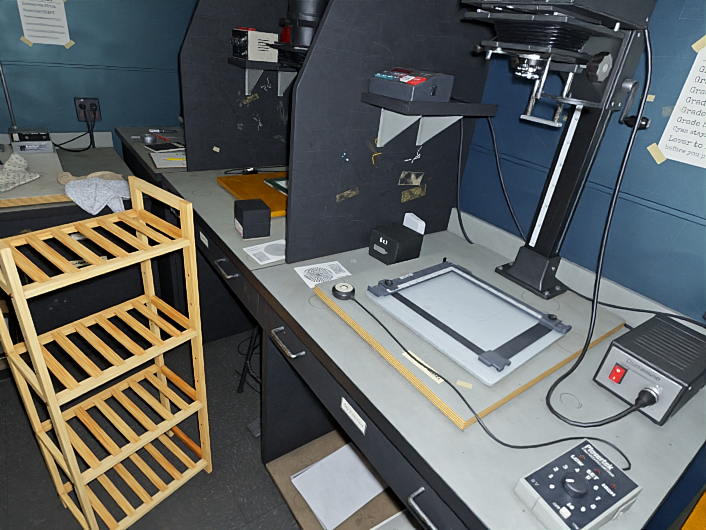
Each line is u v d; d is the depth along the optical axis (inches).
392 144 43.18
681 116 33.49
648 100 35.07
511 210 43.61
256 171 66.80
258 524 52.04
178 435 59.07
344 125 38.70
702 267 34.38
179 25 83.14
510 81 44.87
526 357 30.79
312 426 56.92
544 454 25.08
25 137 70.70
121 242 65.13
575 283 42.75
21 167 62.73
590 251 41.62
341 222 43.87
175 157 69.72
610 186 38.93
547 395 29.30
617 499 21.09
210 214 50.94
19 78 72.44
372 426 29.32
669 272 36.41
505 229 49.07
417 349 30.84
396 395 28.01
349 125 39.02
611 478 22.07
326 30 33.60
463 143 49.64
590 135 34.48
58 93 76.65
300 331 33.73
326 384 33.78
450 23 40.57
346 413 31.93
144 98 85.32
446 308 35.47
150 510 51.90
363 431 30.44
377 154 42.60
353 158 41.03
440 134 46.67
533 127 43.84
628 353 28.65
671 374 26.73
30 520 49.01
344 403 31.92
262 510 53.65
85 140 81.89
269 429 51.72
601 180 39.47
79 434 60.00
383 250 43.56
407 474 26.99
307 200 40.05
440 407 26.85
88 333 43.04
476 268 43.89
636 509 22.46
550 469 22.50
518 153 45.81
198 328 45.51
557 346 33.21
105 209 60.85
